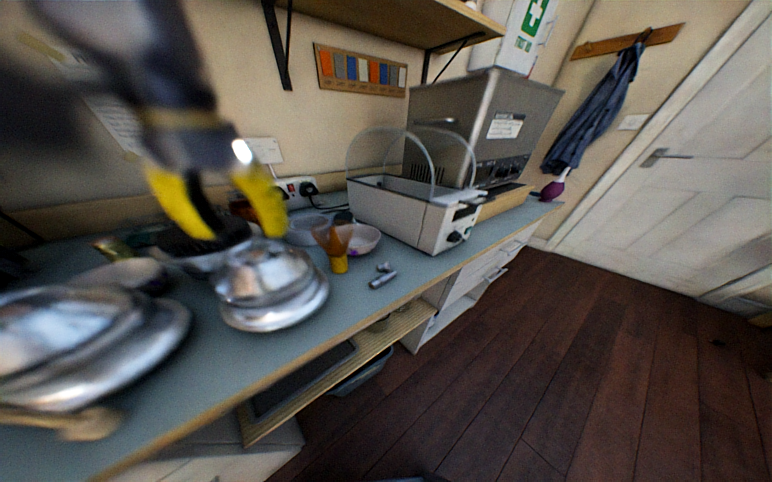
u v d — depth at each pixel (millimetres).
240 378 188
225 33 418
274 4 423
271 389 422
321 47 514
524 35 748
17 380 130
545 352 957
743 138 923
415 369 892
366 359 479
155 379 188
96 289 172
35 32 312
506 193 520
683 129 1021
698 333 1042
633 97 1086
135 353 176
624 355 942
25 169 375
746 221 1009
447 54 738
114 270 285
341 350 496
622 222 1336
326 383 433
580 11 1028
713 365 900
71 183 415
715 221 1075
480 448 669
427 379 855
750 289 1078
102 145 410
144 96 90
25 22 304
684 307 1195
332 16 476
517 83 332
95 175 428
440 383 842
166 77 89
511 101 352
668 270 1279
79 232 449
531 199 675
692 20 887
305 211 584
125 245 340
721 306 1178
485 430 709
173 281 312
